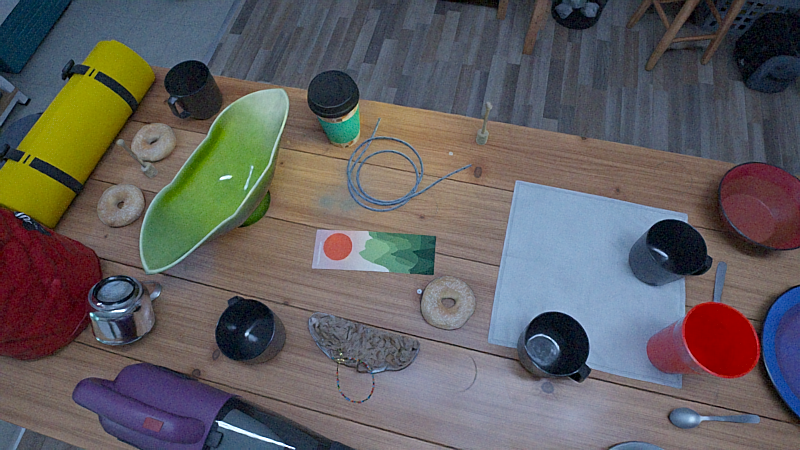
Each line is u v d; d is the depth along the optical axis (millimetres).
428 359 687
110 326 641
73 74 826
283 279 751
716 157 1641
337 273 750
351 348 686
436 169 817
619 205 769
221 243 783
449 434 644
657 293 705
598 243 744
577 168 803
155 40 2036
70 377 705
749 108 1718
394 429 651
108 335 653
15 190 720
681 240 688
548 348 676
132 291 656
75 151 779
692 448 618
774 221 740
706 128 1693
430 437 644
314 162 838
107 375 703
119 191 806
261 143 785
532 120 1748
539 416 647
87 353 719
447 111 1787
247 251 774
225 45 1996
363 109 879
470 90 1822
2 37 1877
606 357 672
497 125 848
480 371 676
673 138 1683
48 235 656
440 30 1959
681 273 630
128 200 796
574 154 814
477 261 746
